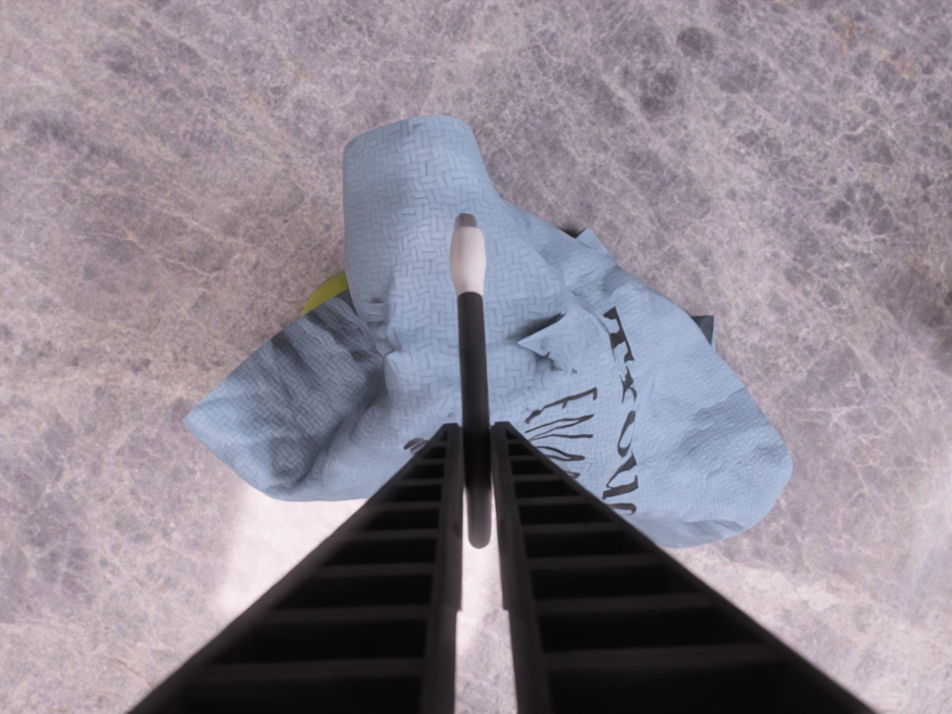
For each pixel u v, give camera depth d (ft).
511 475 0.425
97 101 1.276
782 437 1.346
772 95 1.331
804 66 1.333
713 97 1.327
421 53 1.301
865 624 1.362
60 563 1.291
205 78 1.284
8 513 1.285
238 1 1.284
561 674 0.244
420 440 0.806
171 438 1.295
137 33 1.277
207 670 0.248
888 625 1.364
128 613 1.298
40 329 1.280
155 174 1.284
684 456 0.998
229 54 1.285
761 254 1.337
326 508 1.310
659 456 0.971
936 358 1.357
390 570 0.315
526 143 1.313
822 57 1.334
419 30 1.299
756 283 1.338
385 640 0.280
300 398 0.987
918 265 1.351
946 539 1.365
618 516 0.362
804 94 1.334
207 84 1.284
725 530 1.139
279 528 1.307
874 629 1.363
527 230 0.882
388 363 0.731
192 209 1.288
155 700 0.232
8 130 1.270
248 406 0.953
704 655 0.247
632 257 1.326
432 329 0.718
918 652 1.368
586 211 1.320
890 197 1.346
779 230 1.338
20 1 1.267
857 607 1.360
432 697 0.229
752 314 1.339
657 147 1.324
